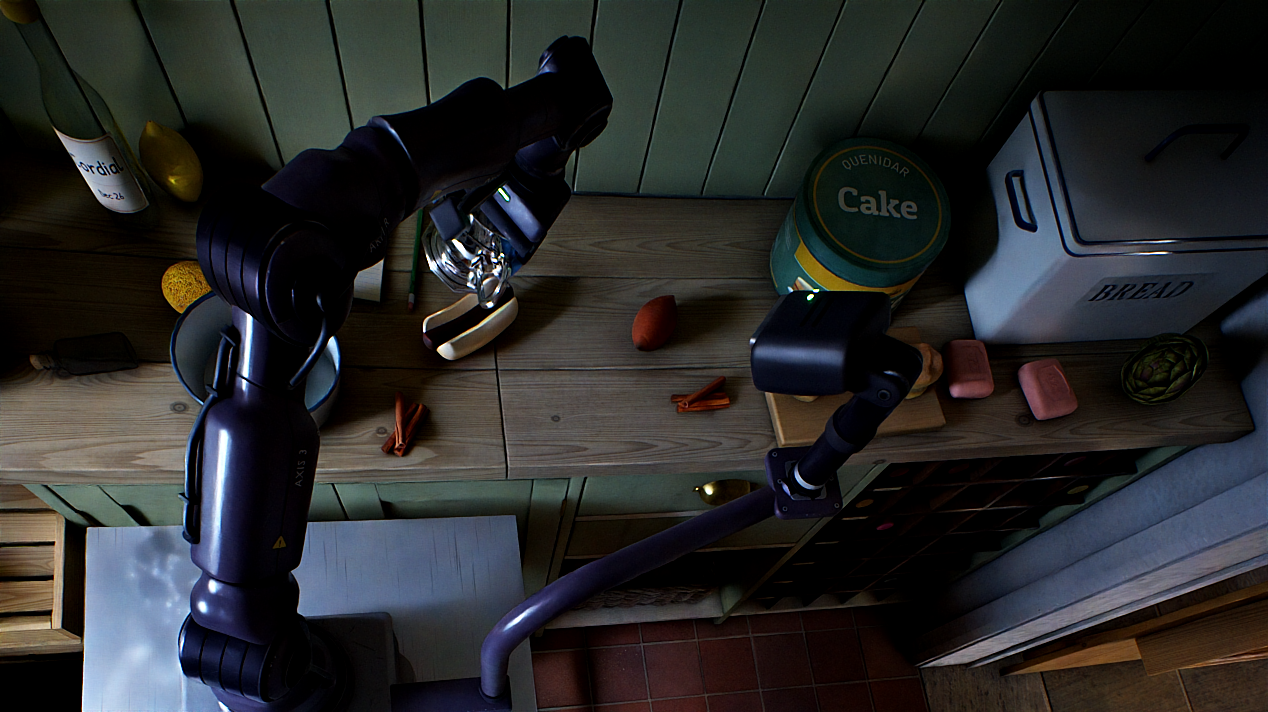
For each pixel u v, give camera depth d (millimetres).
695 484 1125
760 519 592
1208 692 2111
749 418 1038
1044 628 1685
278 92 915
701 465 1022
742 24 904
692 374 1041
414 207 492
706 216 1112
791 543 1424
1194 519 1239
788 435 1020
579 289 1046
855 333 447
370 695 763
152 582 930
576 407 999
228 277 436
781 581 1657
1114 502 1397
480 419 971
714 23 898
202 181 957
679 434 1014
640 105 976
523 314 1021
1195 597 2185
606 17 877
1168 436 1143
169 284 913
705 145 1041
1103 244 958
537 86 541
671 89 963
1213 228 985
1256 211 1000
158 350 923
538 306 1028
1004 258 1068
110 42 854
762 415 1043
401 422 932
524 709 963
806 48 941
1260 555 1310
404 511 1109
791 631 1966
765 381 490
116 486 953
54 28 839
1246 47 1043
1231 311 1195
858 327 448
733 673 1907
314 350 469
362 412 946
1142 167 988
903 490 1274
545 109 546
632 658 1873
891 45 955
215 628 565
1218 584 2208
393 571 982
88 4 821
